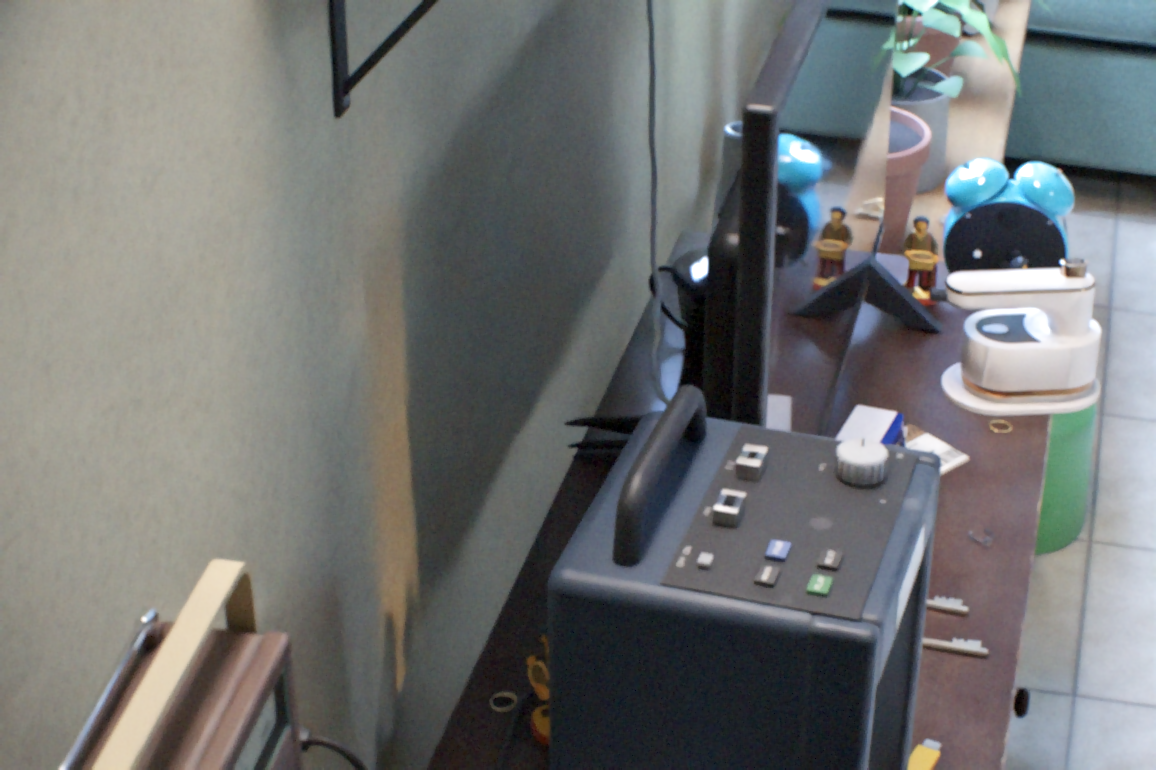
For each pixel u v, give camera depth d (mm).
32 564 1011
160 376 1130
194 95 1120
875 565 1225
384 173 1446
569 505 1829
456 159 1606
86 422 1049
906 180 2399
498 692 1621
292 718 980
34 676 1028
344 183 1371
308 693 1437
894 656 1318
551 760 1298
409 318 1546
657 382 1778
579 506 1828
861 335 2067
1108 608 2681
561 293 1993
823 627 1182
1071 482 2738
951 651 1655
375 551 1542
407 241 1517
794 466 1312
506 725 1589
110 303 1057
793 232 1472
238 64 1172
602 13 2003
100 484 1075
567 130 1931
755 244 1380
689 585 1211
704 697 1231
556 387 2023
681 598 1207
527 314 1879
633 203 2255
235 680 935
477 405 1759
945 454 1883
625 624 1222
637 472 1229
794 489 1291
